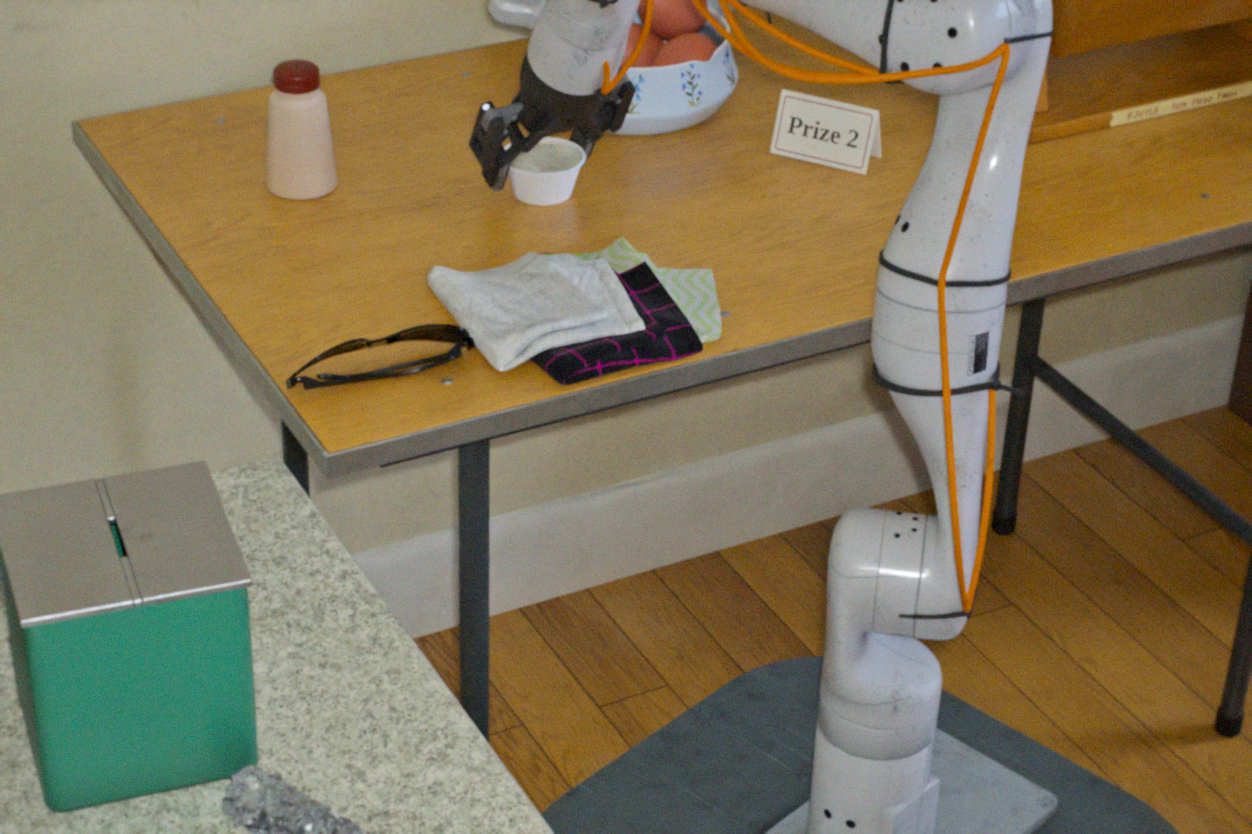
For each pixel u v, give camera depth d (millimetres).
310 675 1233
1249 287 3123
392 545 2661
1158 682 2698
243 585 1106
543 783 2527
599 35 1919
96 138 2174
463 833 1139
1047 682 2692
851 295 1980
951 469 1658
